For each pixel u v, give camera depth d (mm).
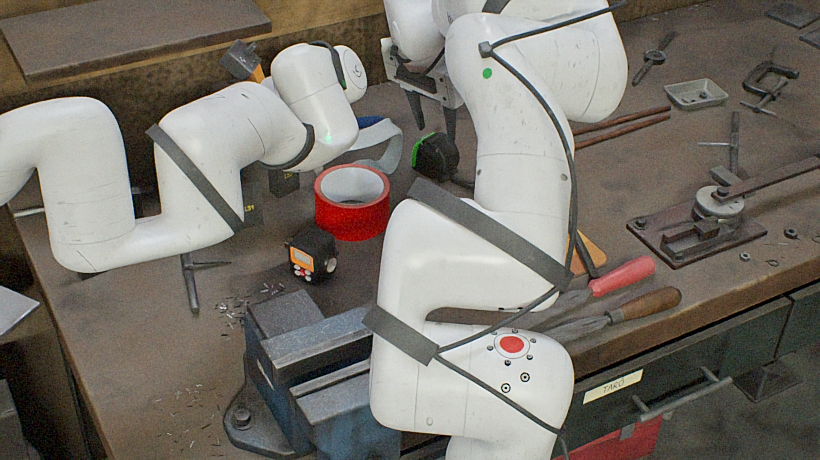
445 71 1413
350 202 1565
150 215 1525
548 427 855
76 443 2000
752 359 1604
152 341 1323
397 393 860
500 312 1385
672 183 1629
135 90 1636
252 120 1097
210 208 1054
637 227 1519
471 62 906
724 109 1808
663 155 1690
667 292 1383
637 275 1422
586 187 1614
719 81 1883
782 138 1741
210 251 1465
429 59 1399
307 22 1681
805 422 2121
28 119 966
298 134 1177
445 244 867
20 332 1789
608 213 1563
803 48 1991
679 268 1468
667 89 1819
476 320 1372
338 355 1084
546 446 886
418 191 893
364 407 1021
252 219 1503
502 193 878
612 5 943
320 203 1476
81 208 1002
